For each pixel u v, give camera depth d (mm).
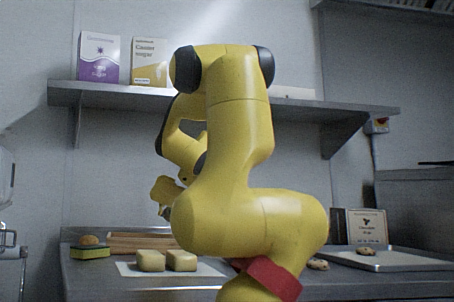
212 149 613
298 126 1706
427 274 989
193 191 571
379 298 882
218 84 637
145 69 1347
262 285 542
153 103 1401
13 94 1474
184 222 547
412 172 1467
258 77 632
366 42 1873
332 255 1120
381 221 1454
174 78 753
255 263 554
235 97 611
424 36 1957
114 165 1503
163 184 1169
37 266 1376
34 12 1554
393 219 1535
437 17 1889
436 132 1857
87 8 1605
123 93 1263
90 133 1507
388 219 1557
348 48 1844
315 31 1823
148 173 1525
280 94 1450
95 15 1606
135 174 1513
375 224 1450
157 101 1367
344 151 1730
